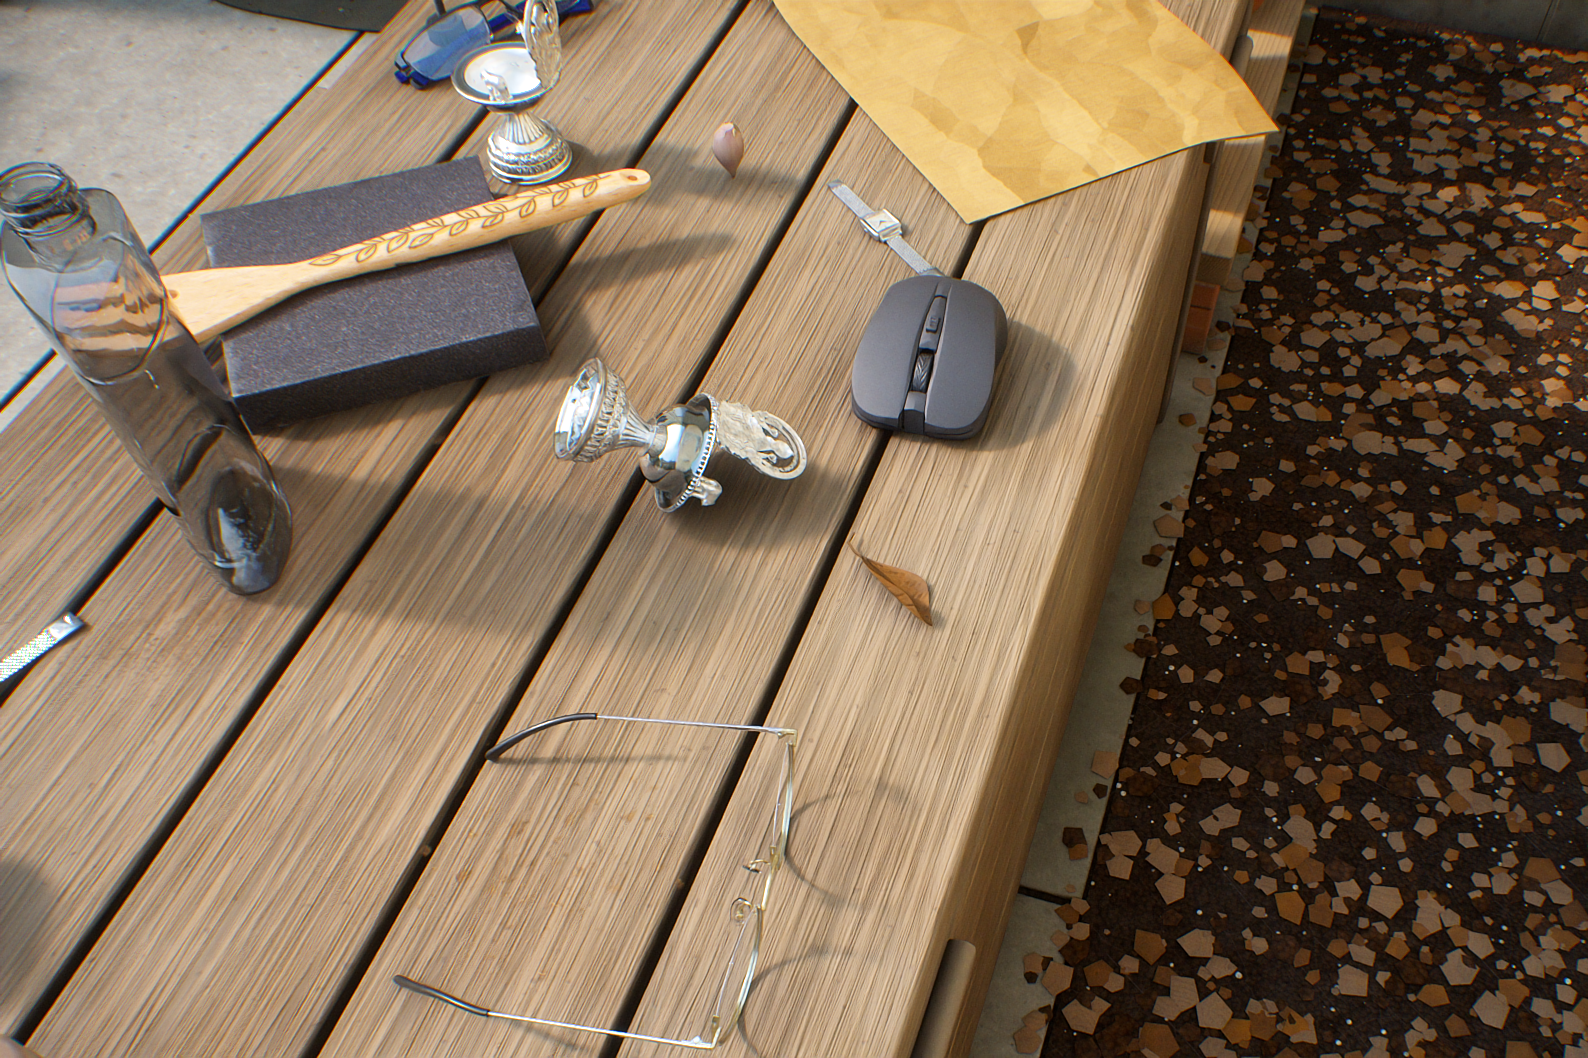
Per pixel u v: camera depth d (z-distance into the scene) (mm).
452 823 561
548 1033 511
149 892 540
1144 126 833
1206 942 1123
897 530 652
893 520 655
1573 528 1386
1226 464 1423
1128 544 1364
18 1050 434
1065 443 686
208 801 563
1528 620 1318
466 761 577
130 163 1672
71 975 528
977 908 783
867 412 676
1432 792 1207
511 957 528
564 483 665
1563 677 1278
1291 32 1579
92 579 628
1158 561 1350
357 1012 515
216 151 1688
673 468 625
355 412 688
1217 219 1388
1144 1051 1071
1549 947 1128
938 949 555
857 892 546
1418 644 1298
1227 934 1131
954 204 786
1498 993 1105
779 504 660
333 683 597
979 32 886
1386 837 1185
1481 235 1643
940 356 674
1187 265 1247
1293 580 1342
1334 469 1425
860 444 683
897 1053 511
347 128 819
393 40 871
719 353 718
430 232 710
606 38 877
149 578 627
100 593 622
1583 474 1428
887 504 661
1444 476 1417
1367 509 1394
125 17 1846
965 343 676
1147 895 1150
